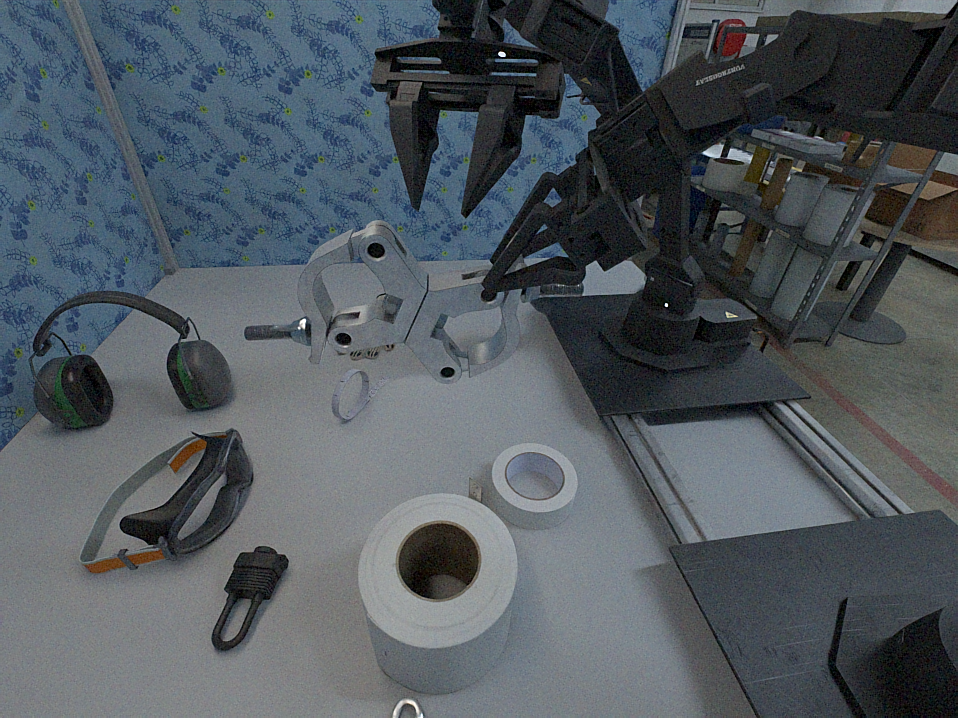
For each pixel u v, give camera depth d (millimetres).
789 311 2580
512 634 481
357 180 1103
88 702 419
